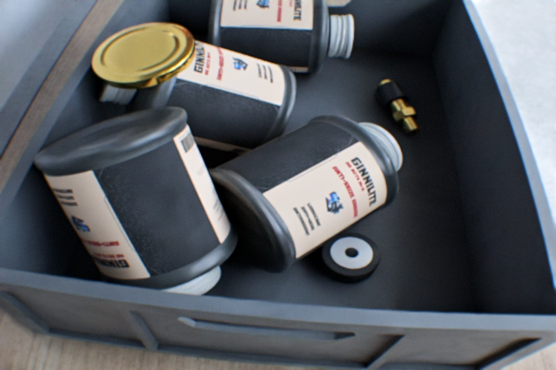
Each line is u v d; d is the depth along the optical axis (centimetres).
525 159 29.5
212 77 33.5
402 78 50.4
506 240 30.4
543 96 83.9
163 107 30.2
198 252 27.7
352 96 47.9
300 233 29.7
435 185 40.9
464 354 27.7
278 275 34.7
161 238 26.4
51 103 47.5
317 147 31.5
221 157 41.7
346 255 35.8
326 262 33.8
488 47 37.8
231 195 30.9
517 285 27.7
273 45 43.5
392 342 25.1
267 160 30.8
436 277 35.1
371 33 51.9
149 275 27.1
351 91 48.4
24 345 31.1
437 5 47.7
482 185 35.8
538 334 22.4
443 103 47.9
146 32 33.6
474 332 22.2
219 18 42.6
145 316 25.3
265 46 43.6
